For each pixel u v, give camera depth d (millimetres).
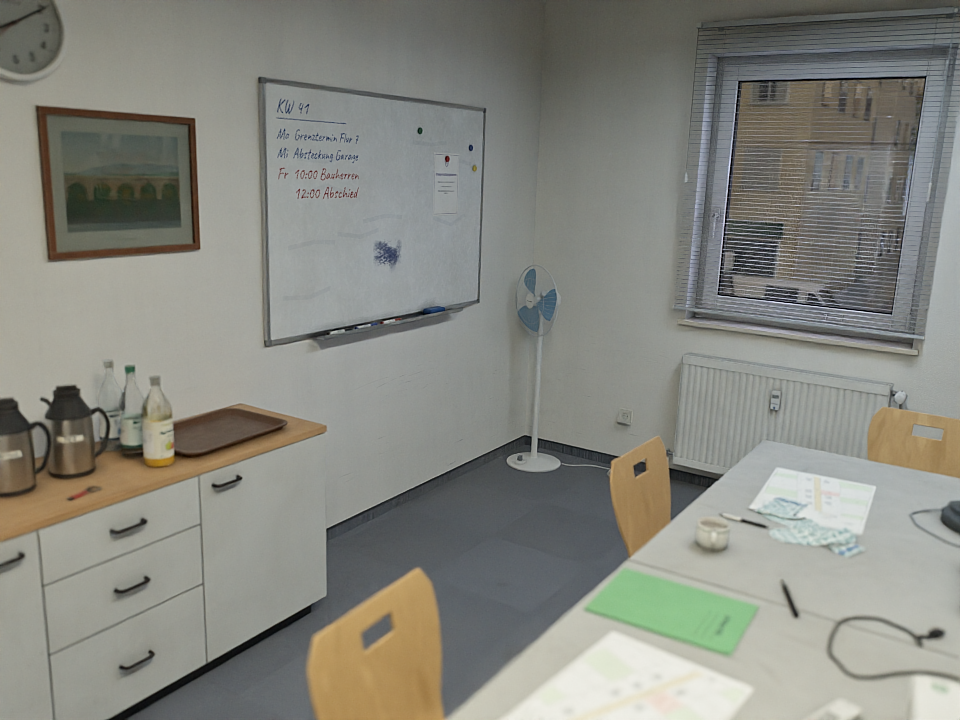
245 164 3102
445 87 4030
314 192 3392
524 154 4721
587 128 4655
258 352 3294
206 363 3091
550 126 4776
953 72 3792
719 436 4392
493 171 4485
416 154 3897
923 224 3959
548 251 4917
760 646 1703
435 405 4363
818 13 3930
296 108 3245
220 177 3018
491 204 4518
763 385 4218
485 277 4577
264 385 3347
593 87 4596
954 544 2209
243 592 2800
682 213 4443
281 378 3418
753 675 1604
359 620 1635
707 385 4380
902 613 1854
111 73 2616
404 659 1739
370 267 3747
